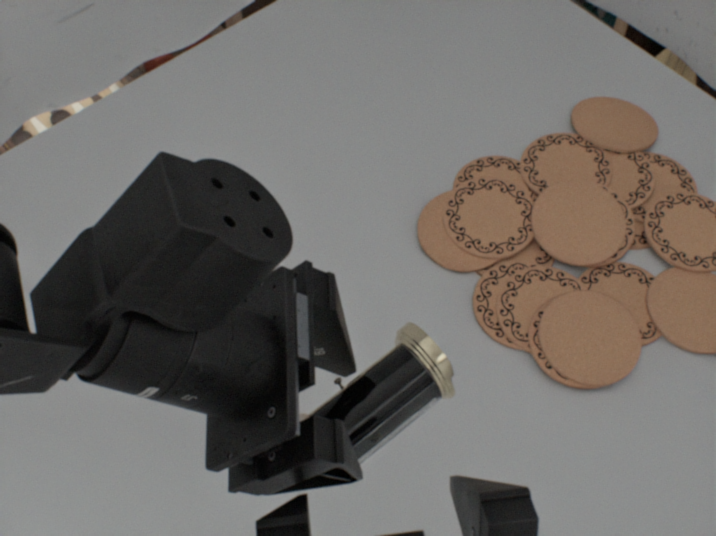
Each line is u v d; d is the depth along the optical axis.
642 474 0.813
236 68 1.094
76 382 0.863
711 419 0.842
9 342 0.375
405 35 1.126
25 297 0.915
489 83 1.081
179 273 0.397
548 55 1.107
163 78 1.085
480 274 0.927
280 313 0.497
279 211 0.433
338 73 1.090
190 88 1.076
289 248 0.419
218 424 0.507
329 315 0.532
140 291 0.398
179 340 0.444
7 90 0.998
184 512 0.793
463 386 0.861
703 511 0.794
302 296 0.509
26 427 0.838
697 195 0.968
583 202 0.947
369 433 0.572
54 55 0.999
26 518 0.791
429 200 0.984
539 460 0.820
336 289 0.540
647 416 0.844
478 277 0.929
